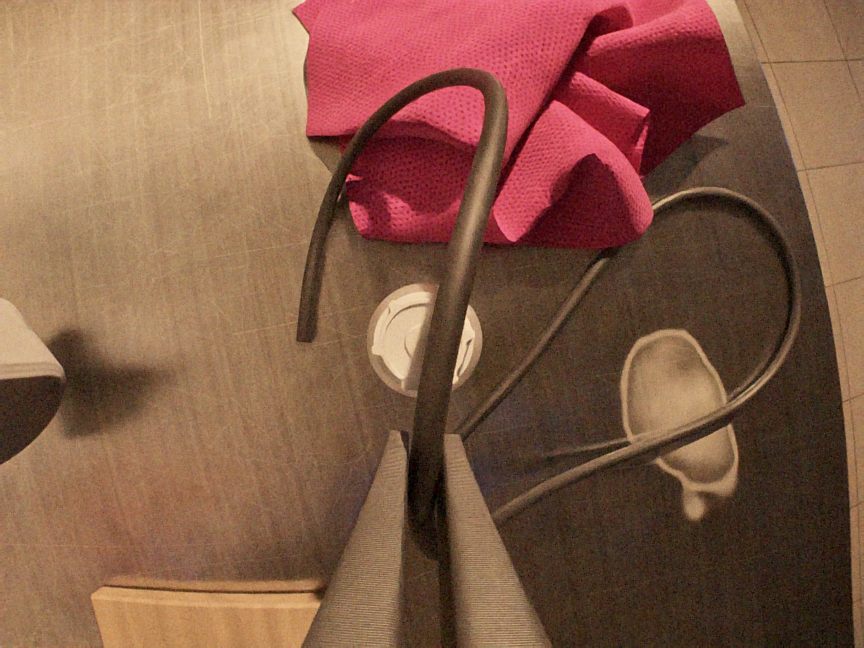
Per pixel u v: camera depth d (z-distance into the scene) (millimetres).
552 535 214
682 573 216
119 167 211
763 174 221
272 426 211
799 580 218
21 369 154
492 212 191
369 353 165
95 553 207
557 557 214
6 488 206
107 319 210
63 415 208
